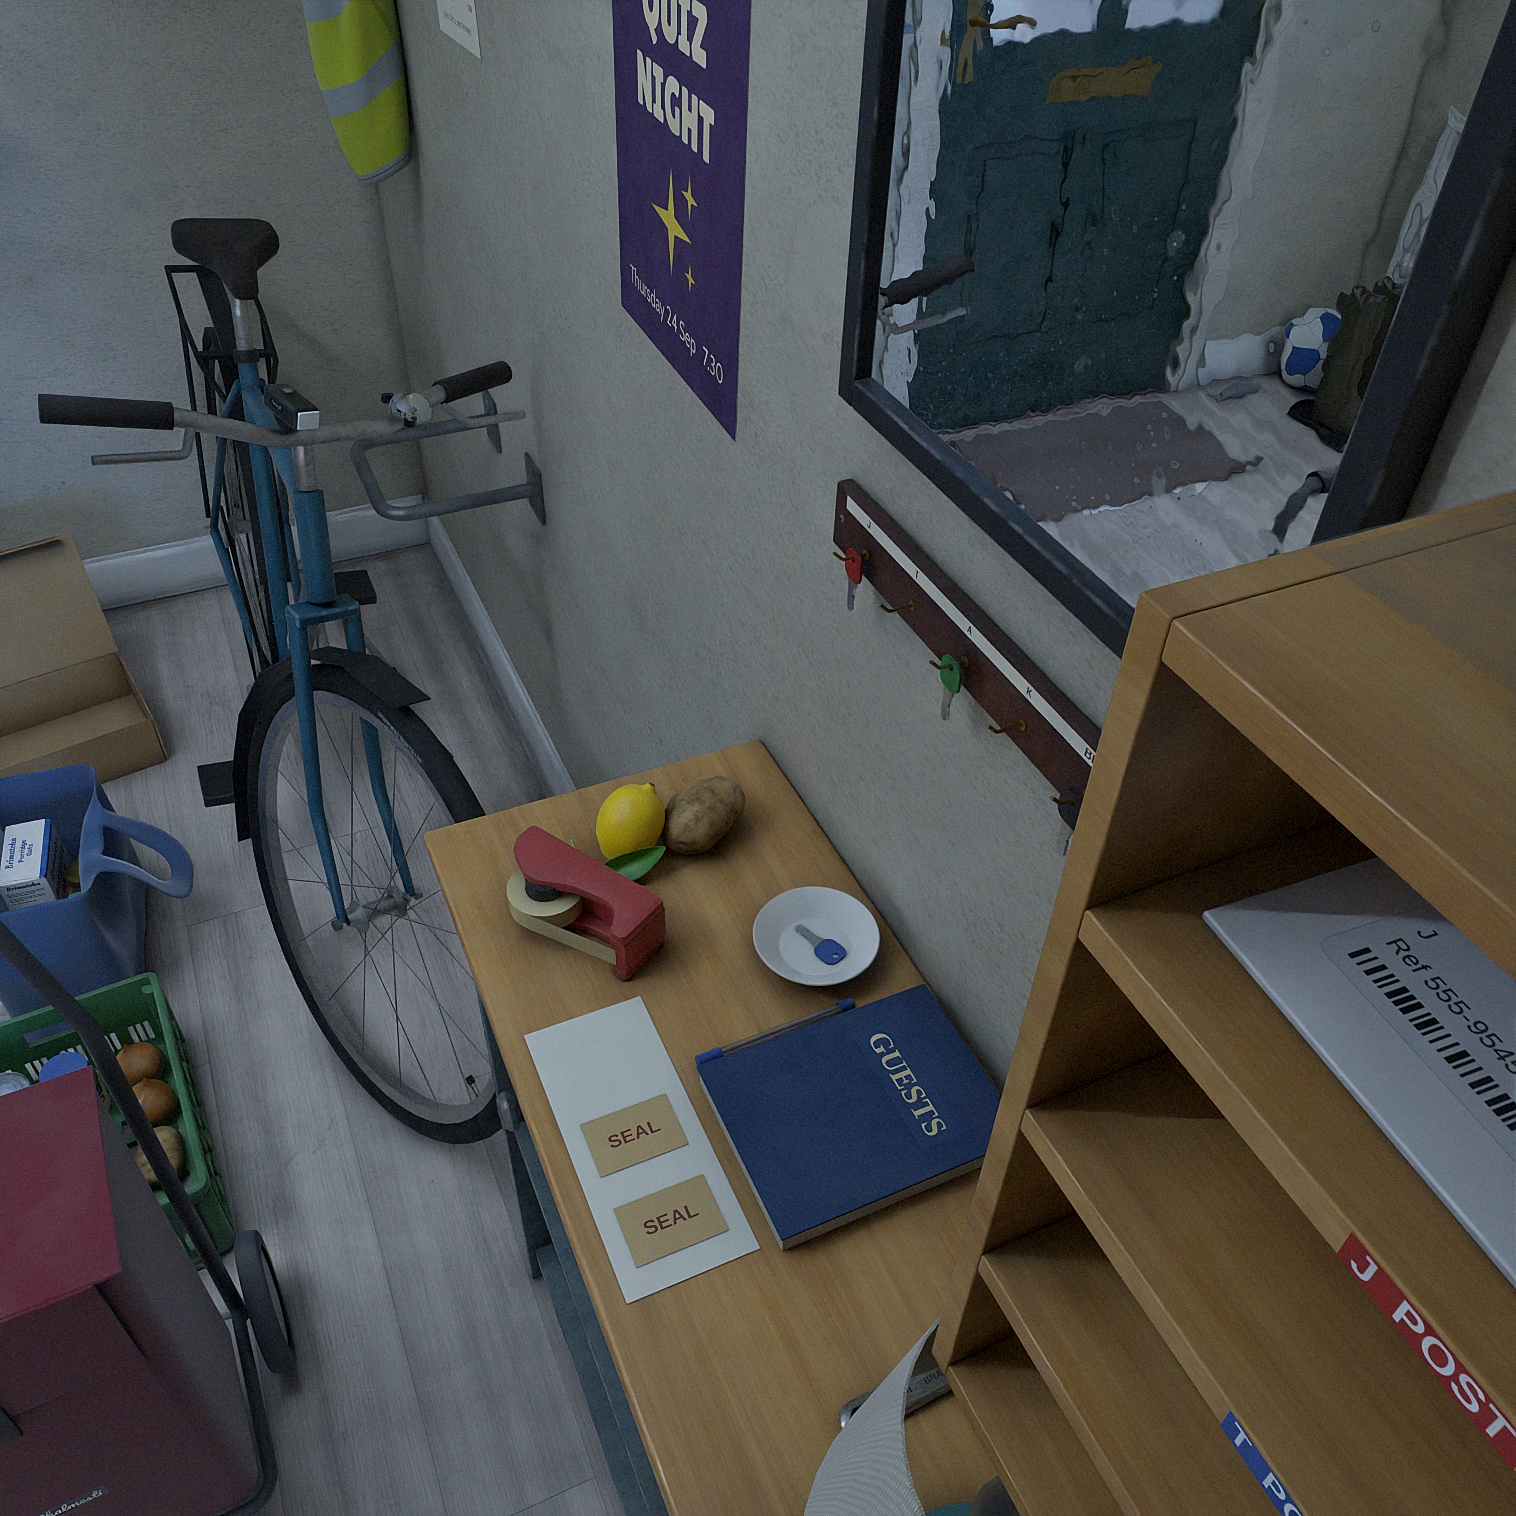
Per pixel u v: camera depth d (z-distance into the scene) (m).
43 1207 1.114
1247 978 0.340
